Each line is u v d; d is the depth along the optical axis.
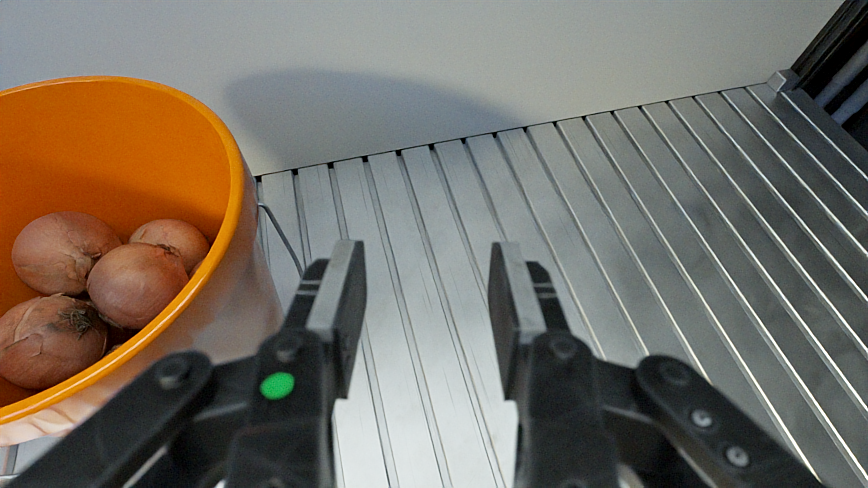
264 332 0.403
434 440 0.480
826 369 0.522
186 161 0.400
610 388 0.084
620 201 0.645
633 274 0.582
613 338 0.535
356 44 0.520
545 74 0.638
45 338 0.338
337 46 0.516
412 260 0.583
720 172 0.690
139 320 0.362
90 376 0.226
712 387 0.078
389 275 0.570
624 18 0.594
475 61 0.586
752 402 0.500
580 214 0.630
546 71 0.634
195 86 0.509
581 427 0.067
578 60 0.633
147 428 0.069
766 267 0.593
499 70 0.610
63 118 0.360
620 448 0.084
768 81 0.790
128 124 0.375
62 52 0.442
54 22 0.418
